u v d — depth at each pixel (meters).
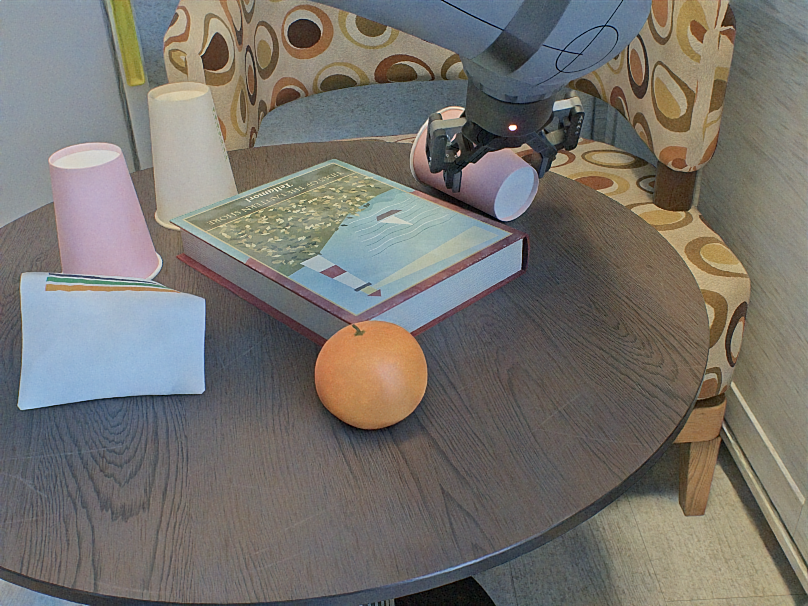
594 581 1.139
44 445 0.572
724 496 1.265
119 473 0.547
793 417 1.081
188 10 1.005
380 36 1.401
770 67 1.099
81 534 0.503
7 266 0.792
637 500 1.263
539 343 0.657
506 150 0.828
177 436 0.576
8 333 0.693
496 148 0.773
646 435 0.562
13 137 1.335
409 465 0.545
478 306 0.706
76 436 0.579
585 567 1.160
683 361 0.631
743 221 1.205
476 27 0.500
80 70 1.340
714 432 1.134
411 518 0.505
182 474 0.544
